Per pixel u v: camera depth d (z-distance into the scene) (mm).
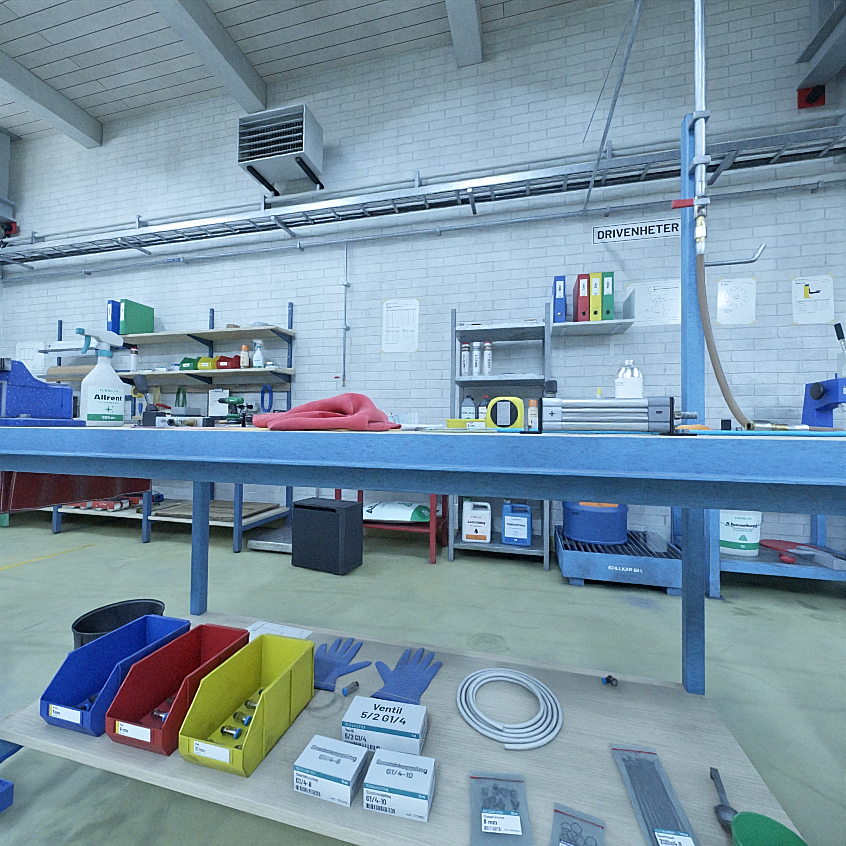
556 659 1516
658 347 2728
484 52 3081
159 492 3768
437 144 3159
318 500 2577
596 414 525
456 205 3001
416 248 3183
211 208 3585
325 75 3426
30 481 952
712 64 2686
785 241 2558
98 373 1015
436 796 687
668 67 2754
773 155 2445
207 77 3506
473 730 838
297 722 855
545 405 538
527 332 2679
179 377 3676
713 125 2676
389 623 1780
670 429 501
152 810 903
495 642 1632
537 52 2980
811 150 2396
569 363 2871
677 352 2699
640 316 2760
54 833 849
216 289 3659
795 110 2561
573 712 895
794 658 1541
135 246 3708
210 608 1906
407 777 672
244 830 860
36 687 1320
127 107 3848
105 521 3600
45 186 4243
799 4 2569
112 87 3622
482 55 3075
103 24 3053
